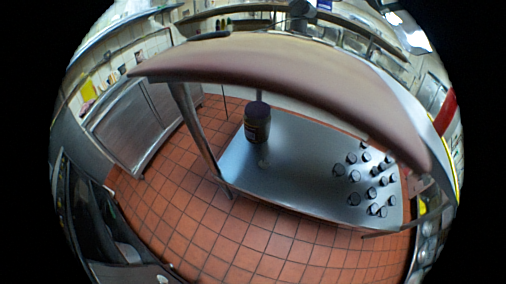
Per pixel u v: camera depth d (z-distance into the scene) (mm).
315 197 504
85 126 258
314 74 55
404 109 56
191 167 1047
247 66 57
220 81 66
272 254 695
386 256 502
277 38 151
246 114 534
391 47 353
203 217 825
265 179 551
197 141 360
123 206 764
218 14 964
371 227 395
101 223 284
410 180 832
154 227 728
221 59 67
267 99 1488
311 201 495
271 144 655
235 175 560
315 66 65
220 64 60
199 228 777
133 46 542
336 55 116
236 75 58
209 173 1021
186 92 236
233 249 712
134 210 771
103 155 686
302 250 700
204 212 845
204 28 1246
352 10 1491
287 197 507
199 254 669
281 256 685
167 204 851
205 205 875
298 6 204
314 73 56
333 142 674
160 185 936
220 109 1484
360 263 556
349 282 477
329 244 703
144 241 639
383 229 372
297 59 70
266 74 52
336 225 779
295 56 76
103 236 245
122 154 660
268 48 89
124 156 683
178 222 785
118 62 490
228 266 640
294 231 781
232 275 603
